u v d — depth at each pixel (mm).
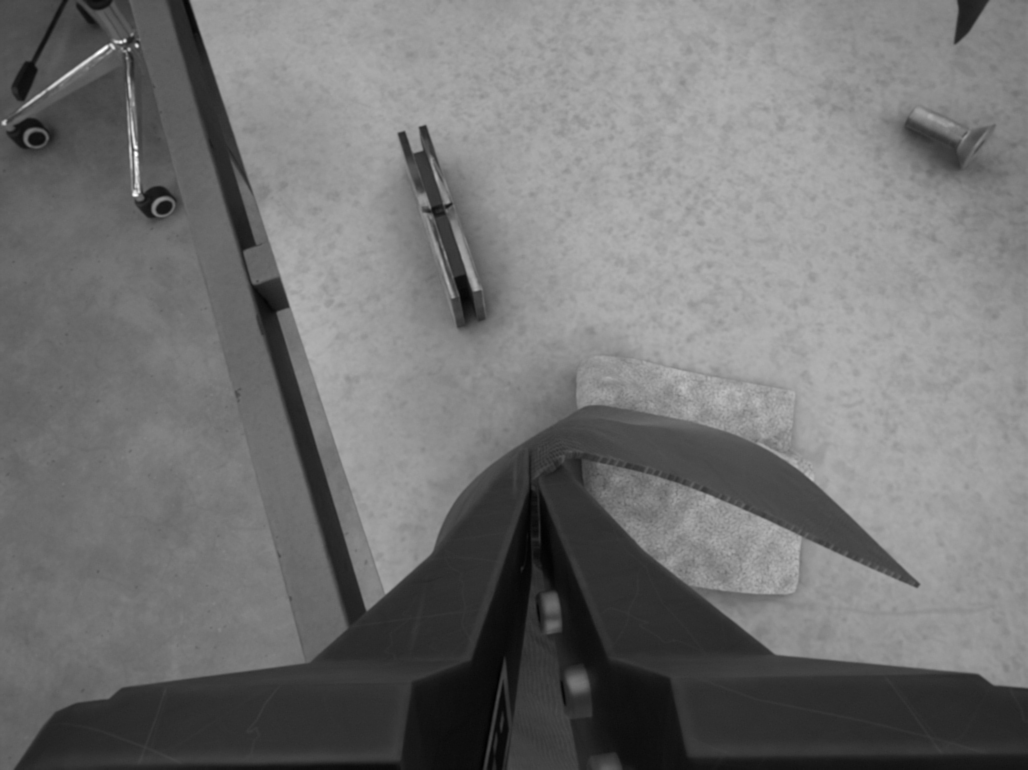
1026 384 421
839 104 495
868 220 463
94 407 1383
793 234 461
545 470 113
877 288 446
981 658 372
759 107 496
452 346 444
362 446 424
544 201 477
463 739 69
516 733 216
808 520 158
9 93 1658
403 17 537
